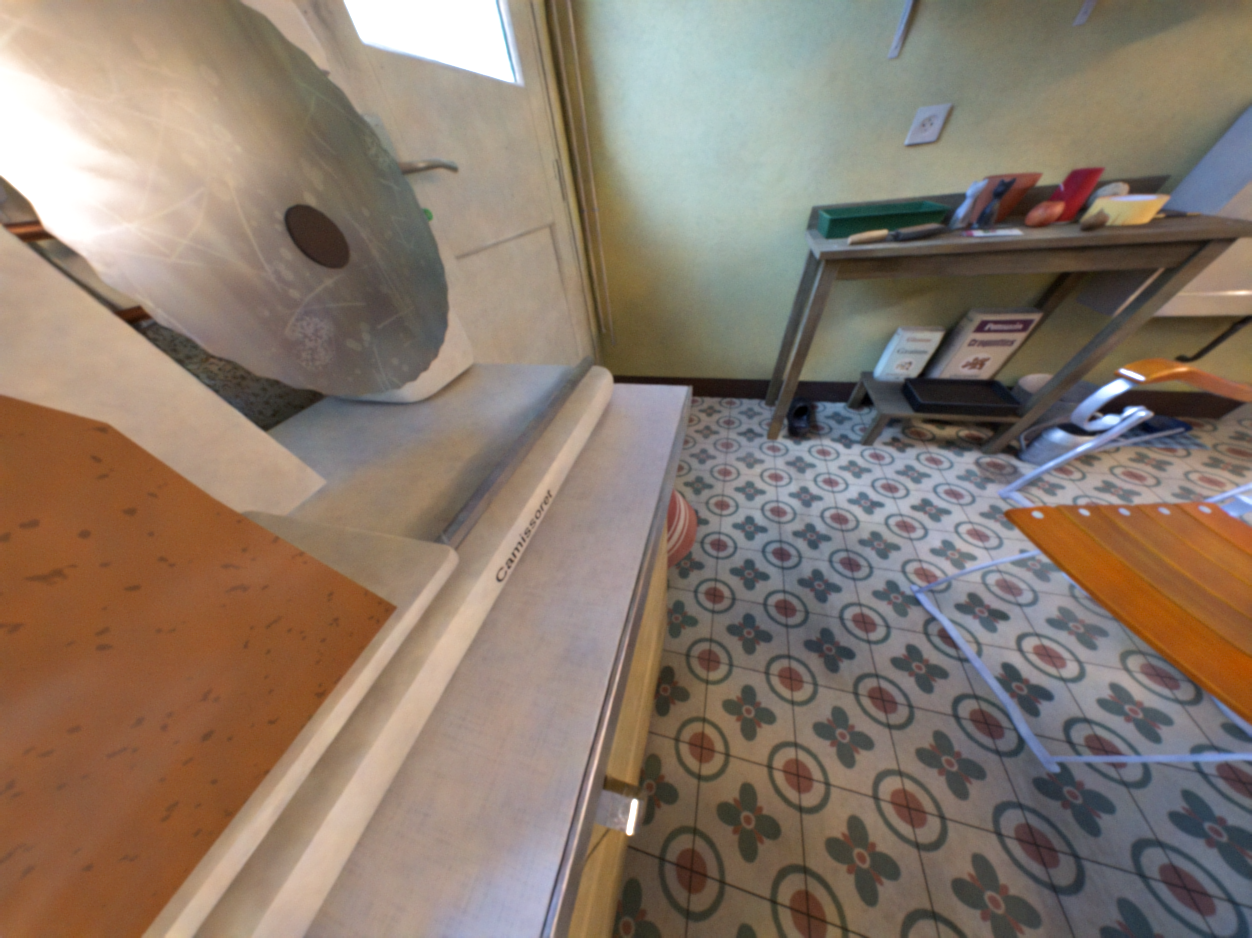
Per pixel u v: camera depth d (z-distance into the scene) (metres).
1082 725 0.708
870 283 1.253
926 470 1.277
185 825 0.065
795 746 0.726
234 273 0.137
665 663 0.871
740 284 1.356
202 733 0.065
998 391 1.232
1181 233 0.750
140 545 0.055
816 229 1.158
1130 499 1.099
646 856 0.631
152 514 0.055
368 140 0.178
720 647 0.887
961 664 0.808
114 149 0.108
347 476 0.193
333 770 0.093
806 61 0.904
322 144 0.159
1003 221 0.975
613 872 0.409
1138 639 0.811
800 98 0.955
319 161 0.159
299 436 0.232
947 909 0.557
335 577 0.085
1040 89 0.855
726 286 1.374
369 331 0.192
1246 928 0.519
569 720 0.120
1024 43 0.811
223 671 0.067
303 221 0.155
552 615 0.149
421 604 0.109
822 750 0.717
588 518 0.189
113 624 0.053
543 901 0.091
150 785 0.059
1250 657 0.415
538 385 0.254
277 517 0.141
